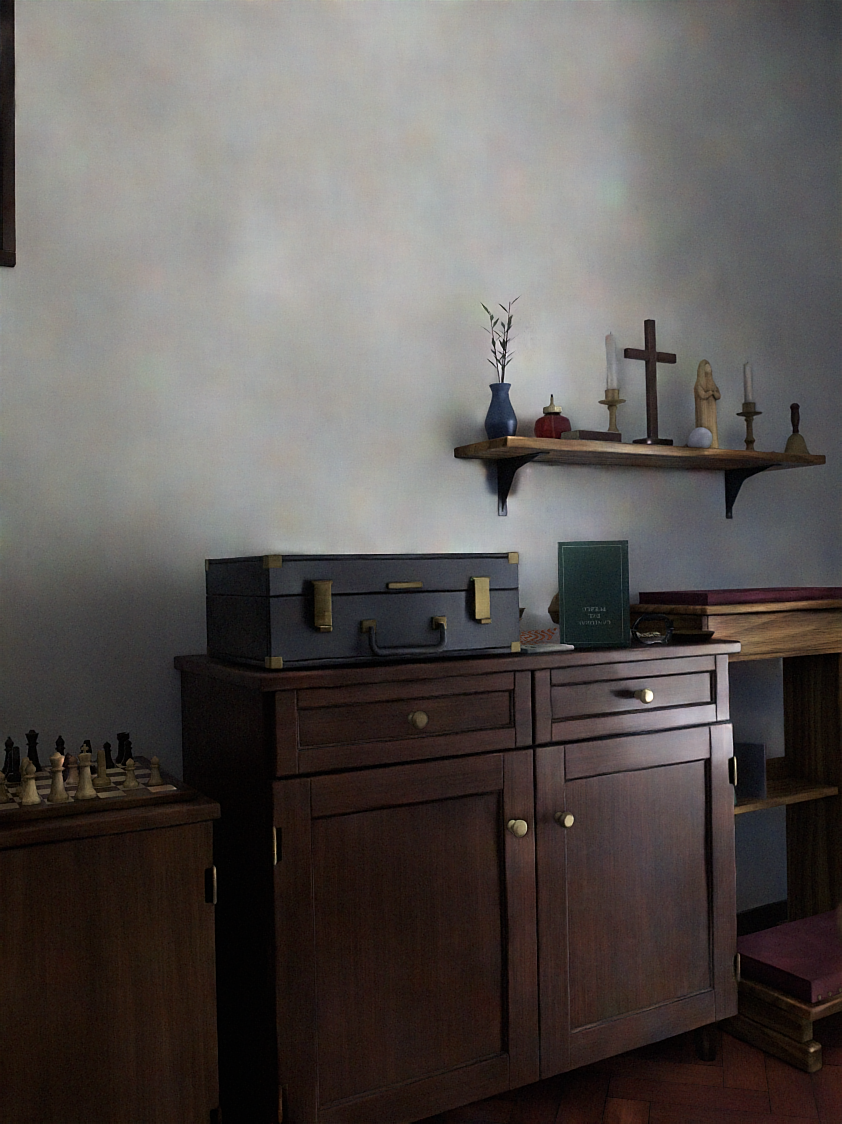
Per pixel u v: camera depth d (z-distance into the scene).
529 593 2.200
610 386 2.222
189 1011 1.400
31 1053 1.295
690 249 2.462
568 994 1.686
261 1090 1.475
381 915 1.525
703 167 2.491
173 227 1.825
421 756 1.555
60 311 1.724
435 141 2.105
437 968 1.571
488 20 2.179
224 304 1.870
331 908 1.484
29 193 1.702
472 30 2.157
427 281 2.088
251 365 1.894
